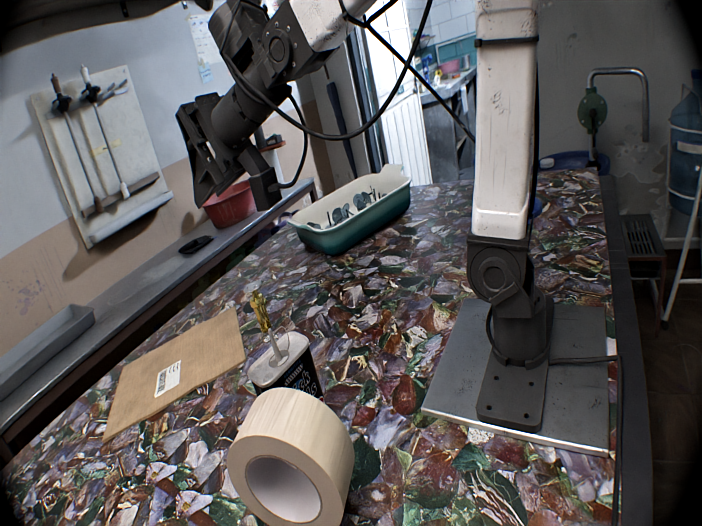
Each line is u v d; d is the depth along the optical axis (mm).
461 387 420
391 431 413
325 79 2434
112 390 678
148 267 1395
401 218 939
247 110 450
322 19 359
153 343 795
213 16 419
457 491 330
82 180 1261
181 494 423
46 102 1139
